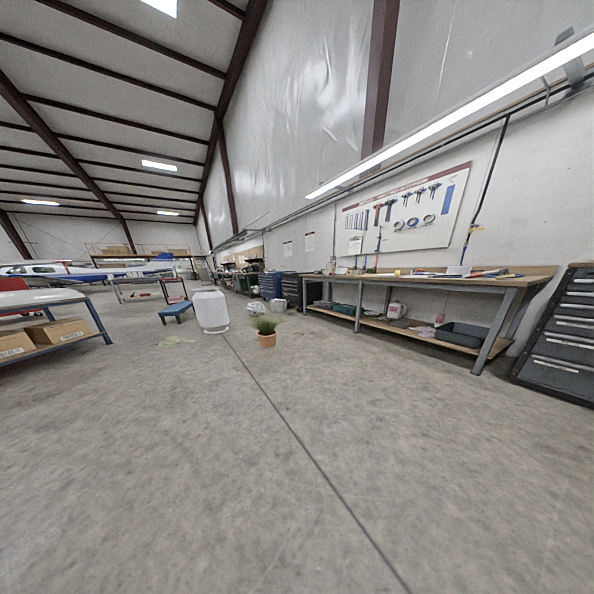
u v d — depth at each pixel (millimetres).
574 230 1227
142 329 2794
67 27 3813
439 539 573
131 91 5268
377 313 2457
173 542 588
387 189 2138
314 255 3519
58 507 687
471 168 1546
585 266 923
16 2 3435
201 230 14972
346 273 2385
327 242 3149
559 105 1165
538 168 1282
